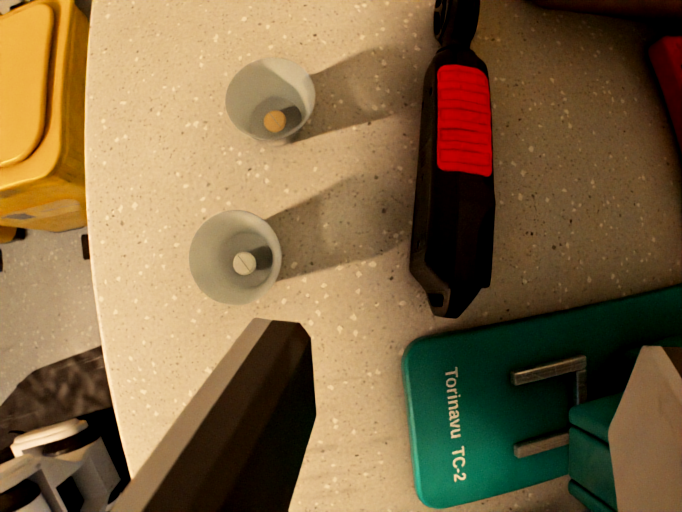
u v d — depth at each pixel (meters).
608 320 0.263
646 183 0.284
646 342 0.264
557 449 0.259
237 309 0.268
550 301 0.277
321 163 0.272
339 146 0.273
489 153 0.228
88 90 0.266
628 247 0.282
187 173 0.268
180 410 0.264
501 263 0.276
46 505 0.539
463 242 0.218
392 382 0.271
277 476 0.060
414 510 0.270
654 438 0.055
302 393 0.071
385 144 0.275
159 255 0.266
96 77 0.266
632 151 0.284
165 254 0.266
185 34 0.270
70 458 0.733
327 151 0.273
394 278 0.273
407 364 0.256
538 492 0.274
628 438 0.064
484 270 0.220
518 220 0.278
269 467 0.056
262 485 0.054
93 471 0.771
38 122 0.536
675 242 0.285
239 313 0.268
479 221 0.219
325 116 0.273
